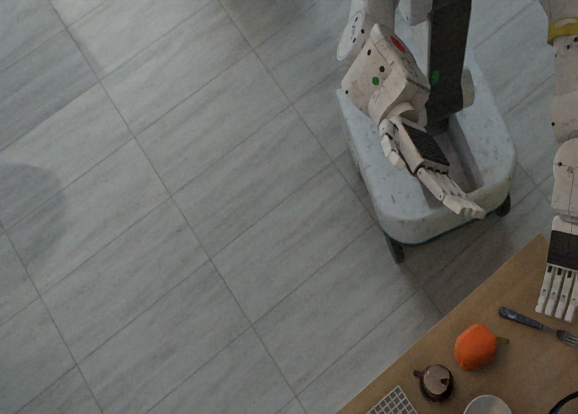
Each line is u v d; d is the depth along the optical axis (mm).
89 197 2097
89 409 1907
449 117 1821
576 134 887
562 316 1042
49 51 2254
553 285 981
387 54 720
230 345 1955
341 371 1928
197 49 2248
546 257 1070
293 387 1917
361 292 1996
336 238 2046
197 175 2114
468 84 1437
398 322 1967
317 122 2162
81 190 2105
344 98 1755
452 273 2009
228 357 1945
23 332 1975
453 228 1818
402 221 1657
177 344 1958
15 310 1995
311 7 2290
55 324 1981
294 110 2176
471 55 1787
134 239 2055
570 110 866
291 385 1919
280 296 1996
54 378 1934
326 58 2231
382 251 2032
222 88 2204
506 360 1023
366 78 744
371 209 2072
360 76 747
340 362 1936
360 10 801
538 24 2257
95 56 2246
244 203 2084
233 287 2006
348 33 813
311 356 1942
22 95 2207
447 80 1358
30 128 2171
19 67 2238
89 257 2040
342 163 2119
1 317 1989
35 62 2242
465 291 1992
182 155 2135
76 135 2161
